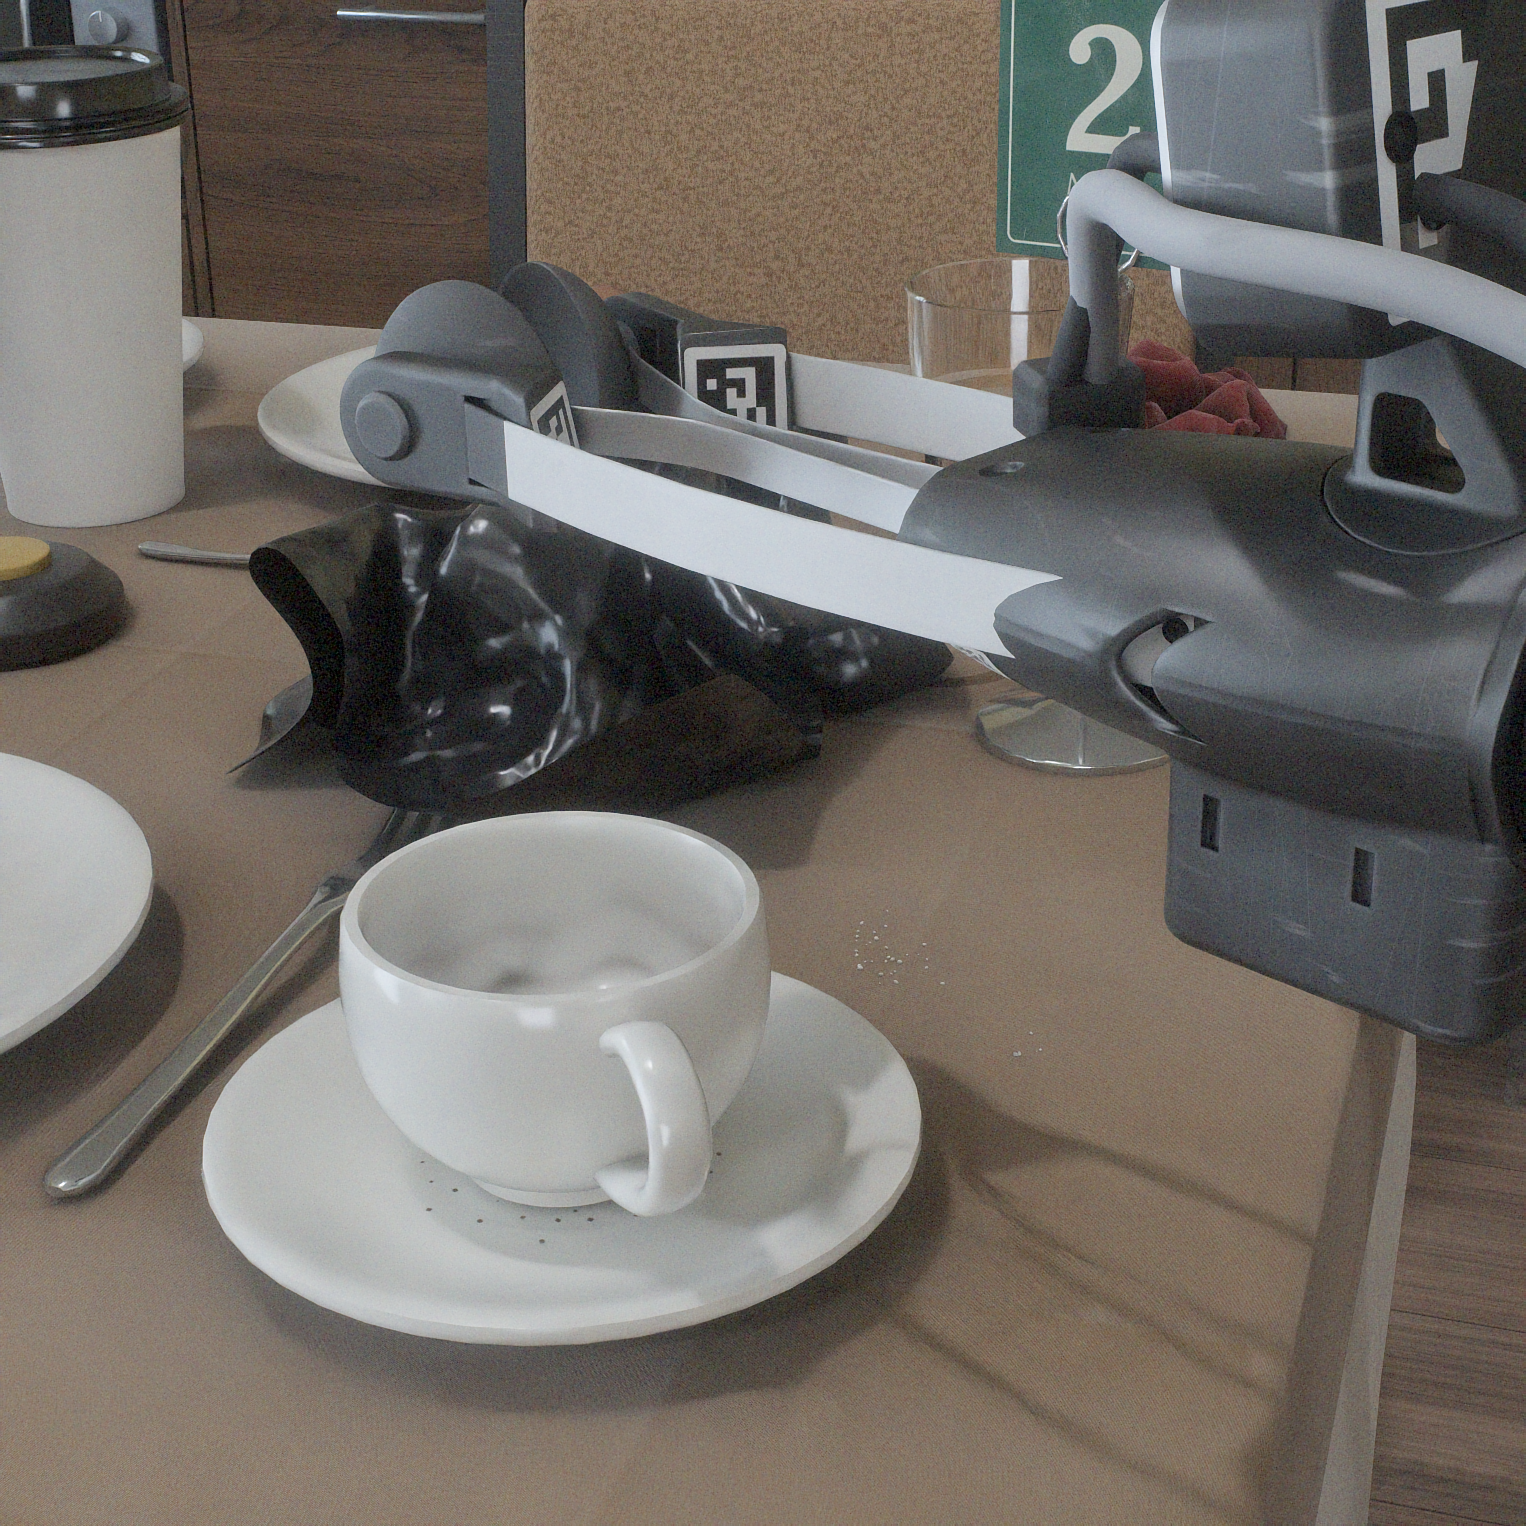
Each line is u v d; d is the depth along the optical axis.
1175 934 0.368
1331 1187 0.529
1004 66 0.663
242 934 0.623
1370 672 0.322
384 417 0.444
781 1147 0.516
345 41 2.813
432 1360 0.472
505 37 1.396
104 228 0.849
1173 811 0.362
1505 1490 1.564
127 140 0.843
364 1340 0.478
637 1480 0.441
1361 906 0.343
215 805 0.689
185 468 0.953
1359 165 0.306
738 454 0.428
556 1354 0.473
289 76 2.850
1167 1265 0.495
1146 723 0.347
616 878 0.533
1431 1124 1.933
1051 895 0.634
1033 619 0.353
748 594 0.671
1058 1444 0.448
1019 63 0.661
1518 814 0.326
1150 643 0.347
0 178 0.835
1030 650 0.355
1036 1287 0.489
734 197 1.385
